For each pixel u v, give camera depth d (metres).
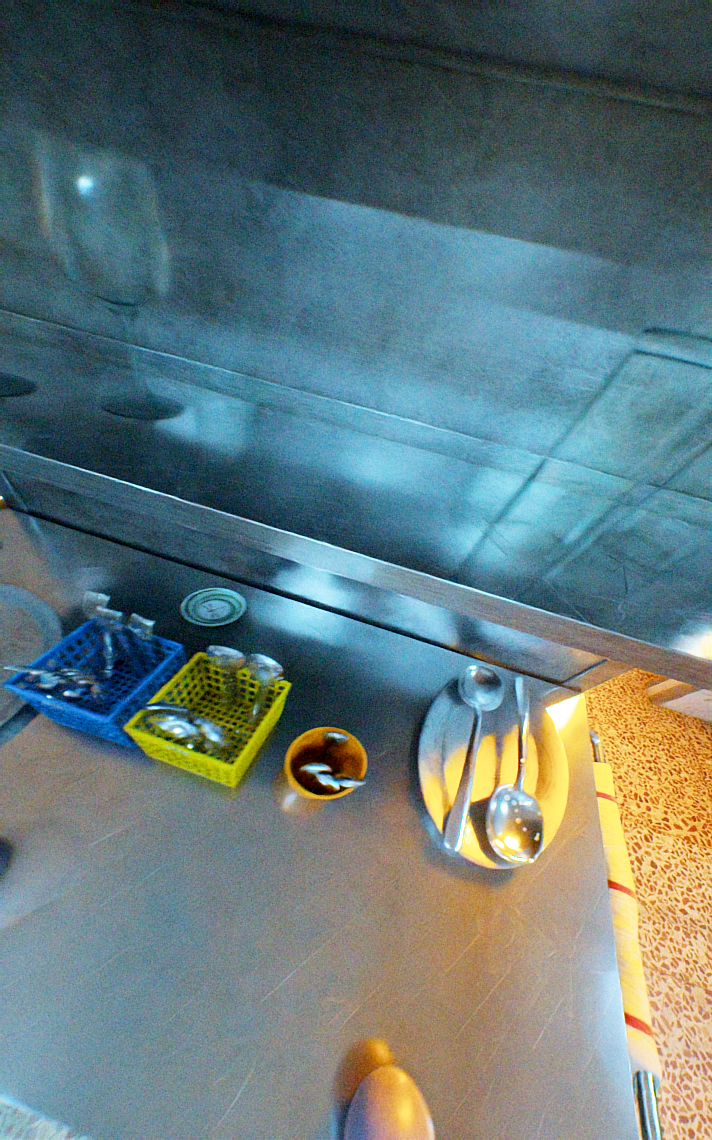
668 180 0.232
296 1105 0.281
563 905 0.406
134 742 0.446
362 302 0.325
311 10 0.212
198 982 0.318
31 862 0.357
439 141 0.247
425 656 0.641
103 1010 0.299
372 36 0.223
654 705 1.665
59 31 0.260
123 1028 0.294
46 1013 0.293
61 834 0.376
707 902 1.111
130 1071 0.280
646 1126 0.328
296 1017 0.314
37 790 0.400
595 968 0.371
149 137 0.287
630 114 0.219
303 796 0.433
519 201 0.256
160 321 0.388
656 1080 0.353
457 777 0.487
